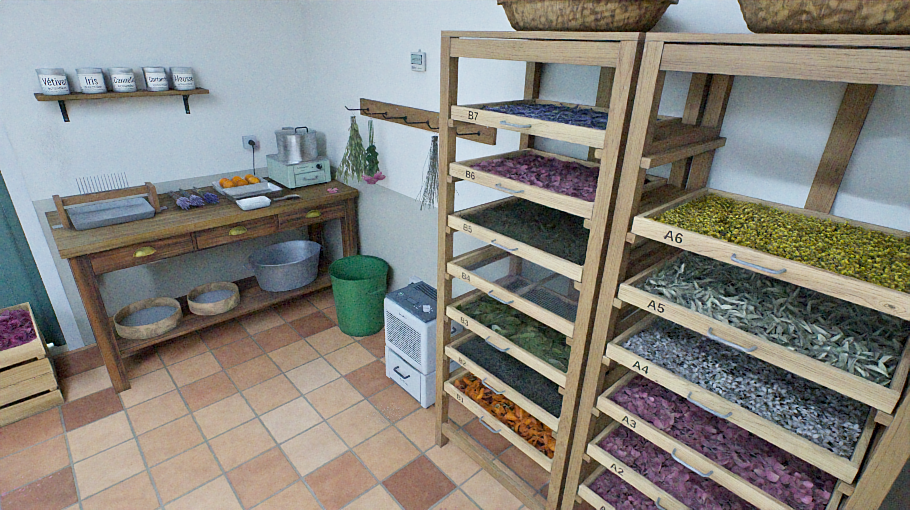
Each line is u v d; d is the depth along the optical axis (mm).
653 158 1153
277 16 3079
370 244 3313
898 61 789
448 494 2058
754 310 1240
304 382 2693
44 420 2377
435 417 2244
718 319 1161
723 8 1387
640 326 1490
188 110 2905
